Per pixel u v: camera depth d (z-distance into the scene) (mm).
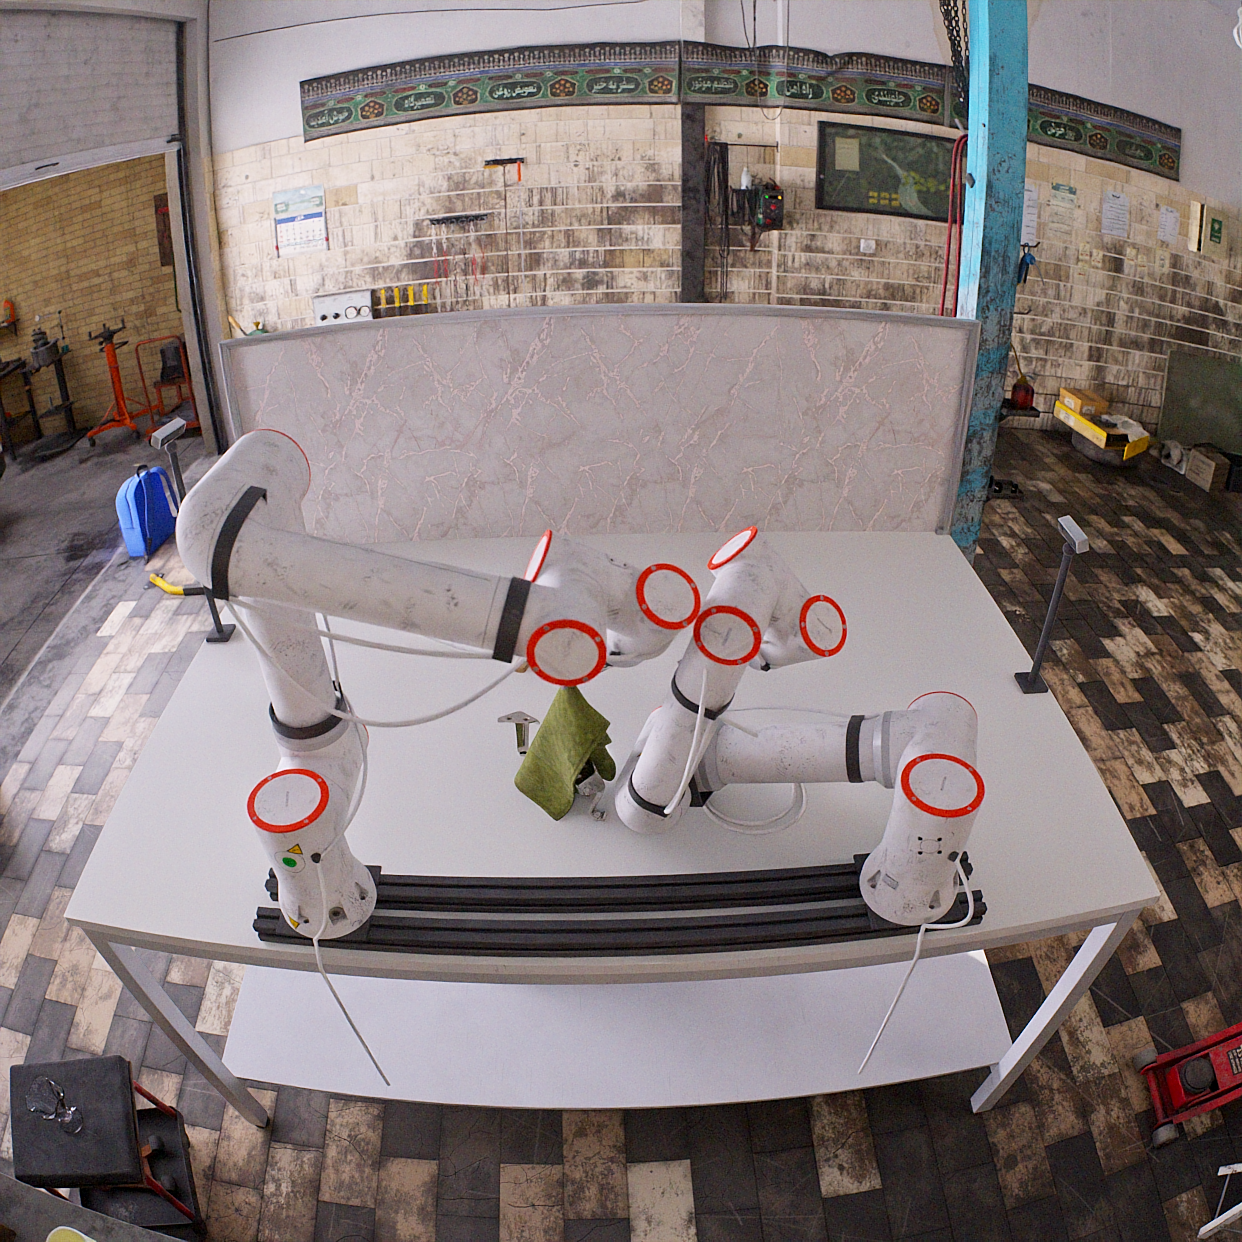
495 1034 1680
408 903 1163
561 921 1115
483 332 1811
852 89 4088
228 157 4182
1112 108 3996
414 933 1090
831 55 3981
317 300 4773
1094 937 1234
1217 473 4643
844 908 1120
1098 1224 1296
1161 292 4776
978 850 1241
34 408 5888
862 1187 1520
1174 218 4429
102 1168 1089
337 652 1712
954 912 1090
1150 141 4106
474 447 1972
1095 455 4963
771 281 4943
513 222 4655
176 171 4075
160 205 5107
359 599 796
